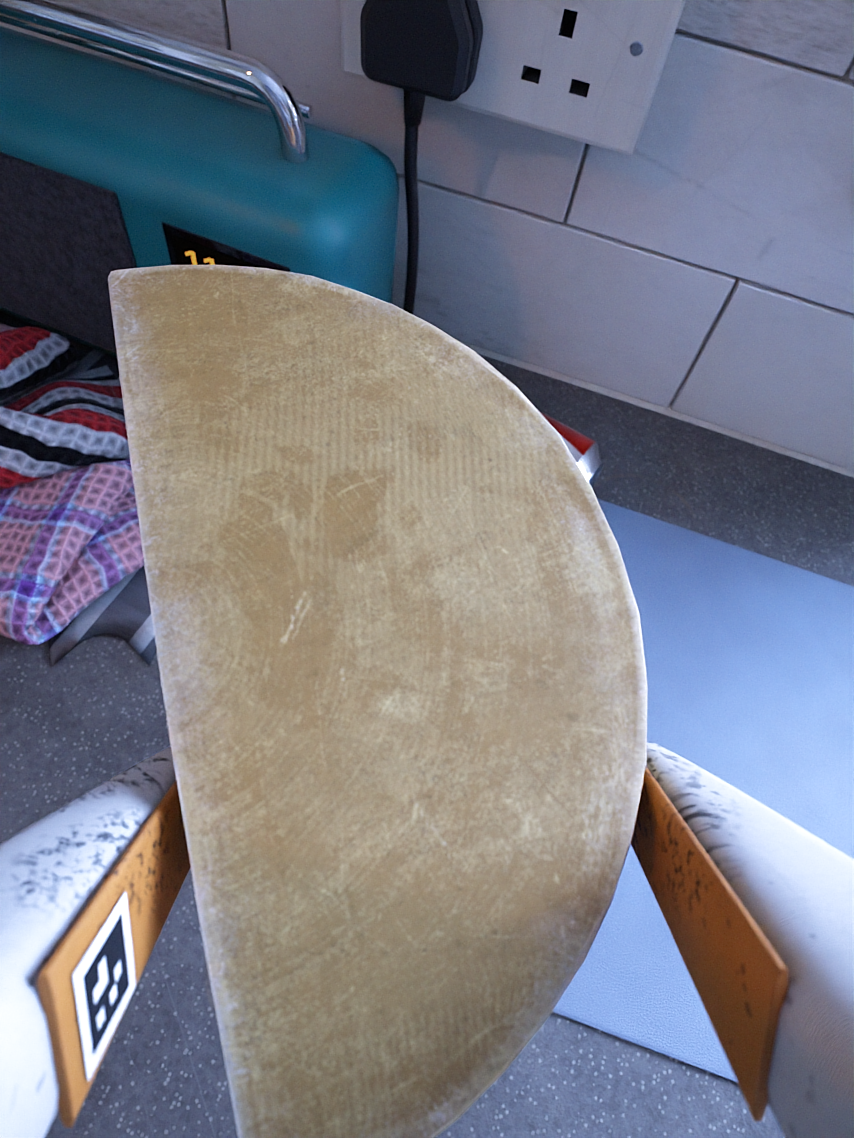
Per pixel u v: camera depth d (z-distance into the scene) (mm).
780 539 430
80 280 374
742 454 463
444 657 97
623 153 320
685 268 391
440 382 113
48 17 302
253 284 119
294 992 82
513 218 402
